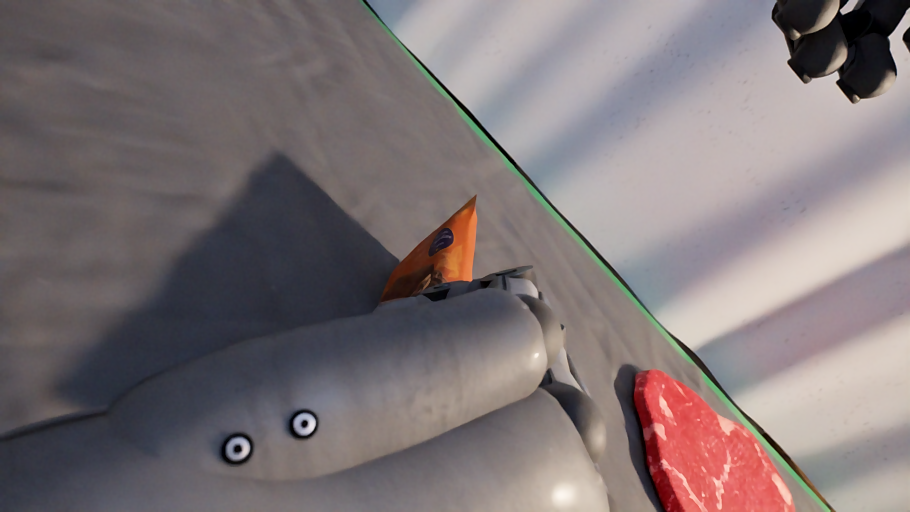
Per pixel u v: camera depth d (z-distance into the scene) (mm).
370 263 356
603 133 638
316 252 326
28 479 54
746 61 562
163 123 305
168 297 241
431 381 75
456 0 637
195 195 289
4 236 210
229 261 277
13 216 217
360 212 384
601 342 528
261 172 337
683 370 637
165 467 58
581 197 673
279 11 492
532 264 530
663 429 460
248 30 433
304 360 70
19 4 287
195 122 324
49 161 243
